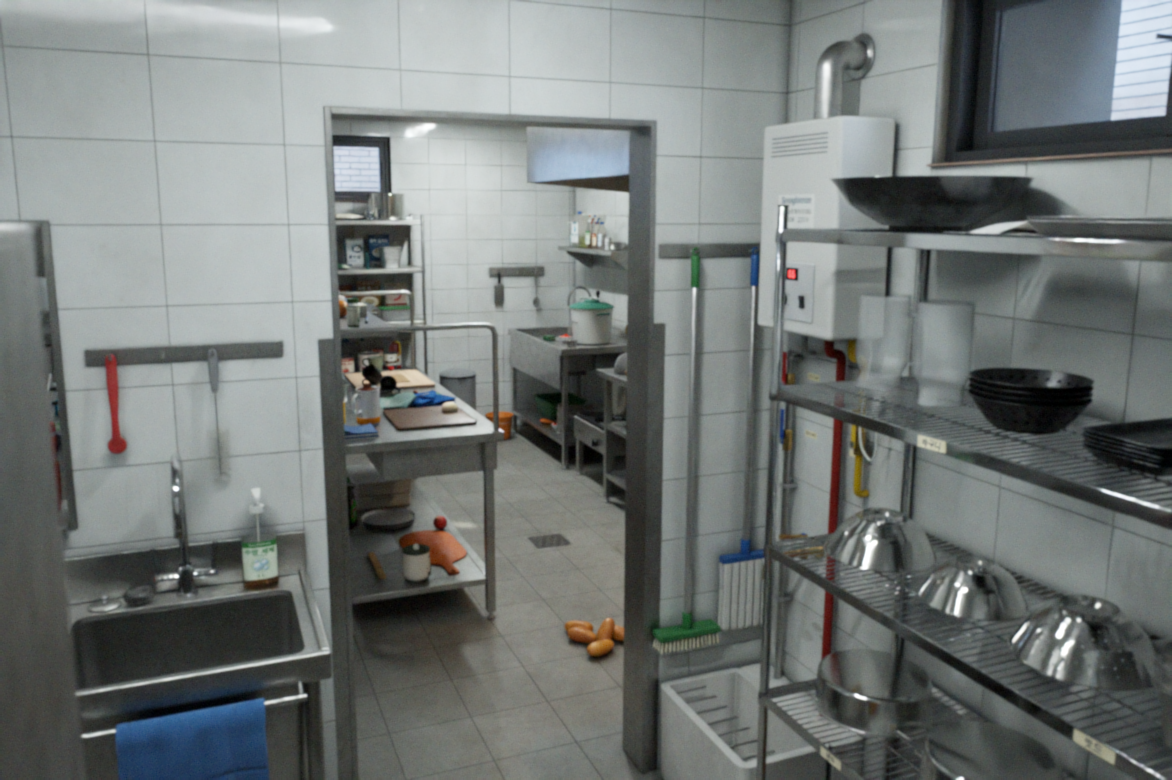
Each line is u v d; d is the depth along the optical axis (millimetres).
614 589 4622
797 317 2596
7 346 432
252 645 2446
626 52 2687
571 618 4291
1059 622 1719
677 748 2956
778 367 2262
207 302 2373
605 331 6840
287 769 2130
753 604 3111
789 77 2893
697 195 2847
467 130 7537
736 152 2873
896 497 2556
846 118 2382
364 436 3976
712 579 3096
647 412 2898
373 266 7248
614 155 4867
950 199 1887
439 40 2485
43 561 484
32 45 2144
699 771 2825
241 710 1966
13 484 425
